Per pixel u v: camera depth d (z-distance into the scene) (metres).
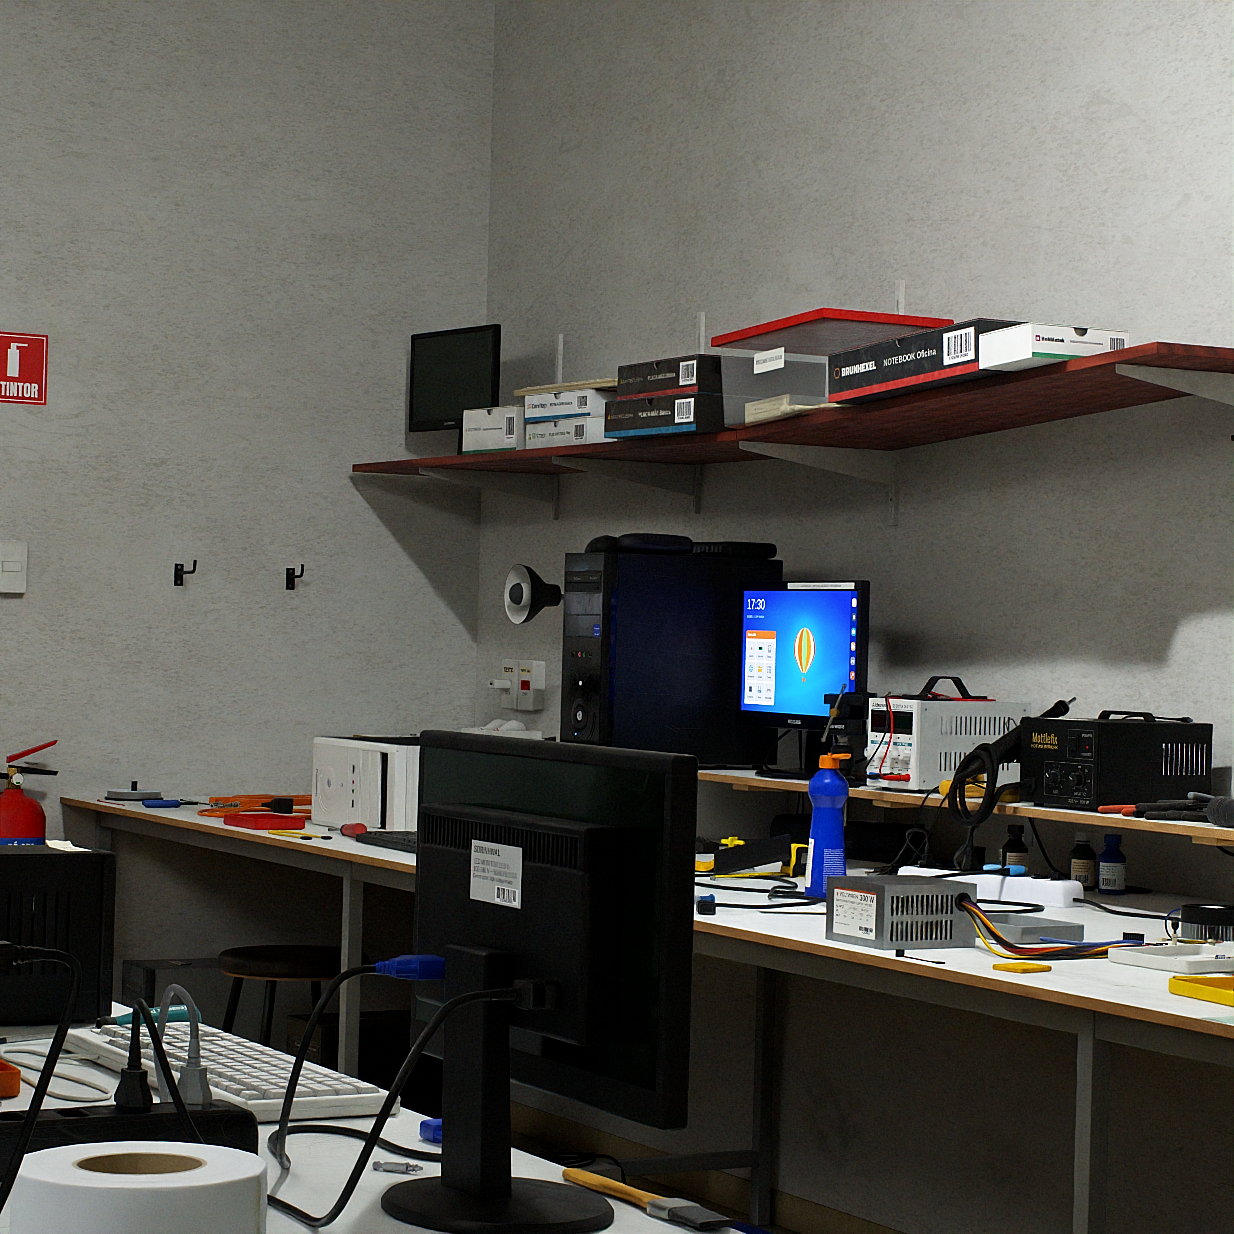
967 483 5.479
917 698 5.084
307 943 7.041
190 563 6.887
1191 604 4.916
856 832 5.458
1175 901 4.791
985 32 5.469
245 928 6.964
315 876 7.050
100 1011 2.843
